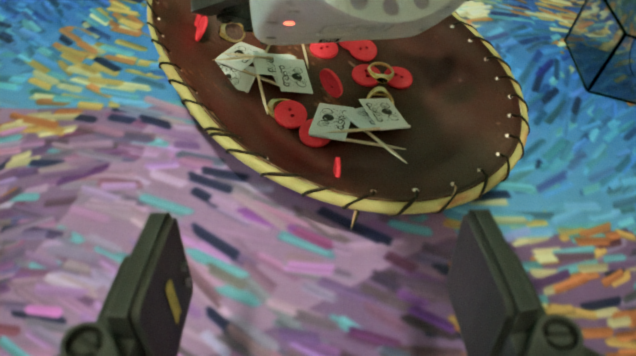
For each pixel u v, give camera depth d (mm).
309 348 227
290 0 157
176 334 112
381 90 320
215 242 255
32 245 241
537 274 259
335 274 251
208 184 275
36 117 294
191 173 279
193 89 261
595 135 330
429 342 233
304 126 298
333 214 271
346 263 255
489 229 110
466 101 302
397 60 344
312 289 245
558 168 307
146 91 313
